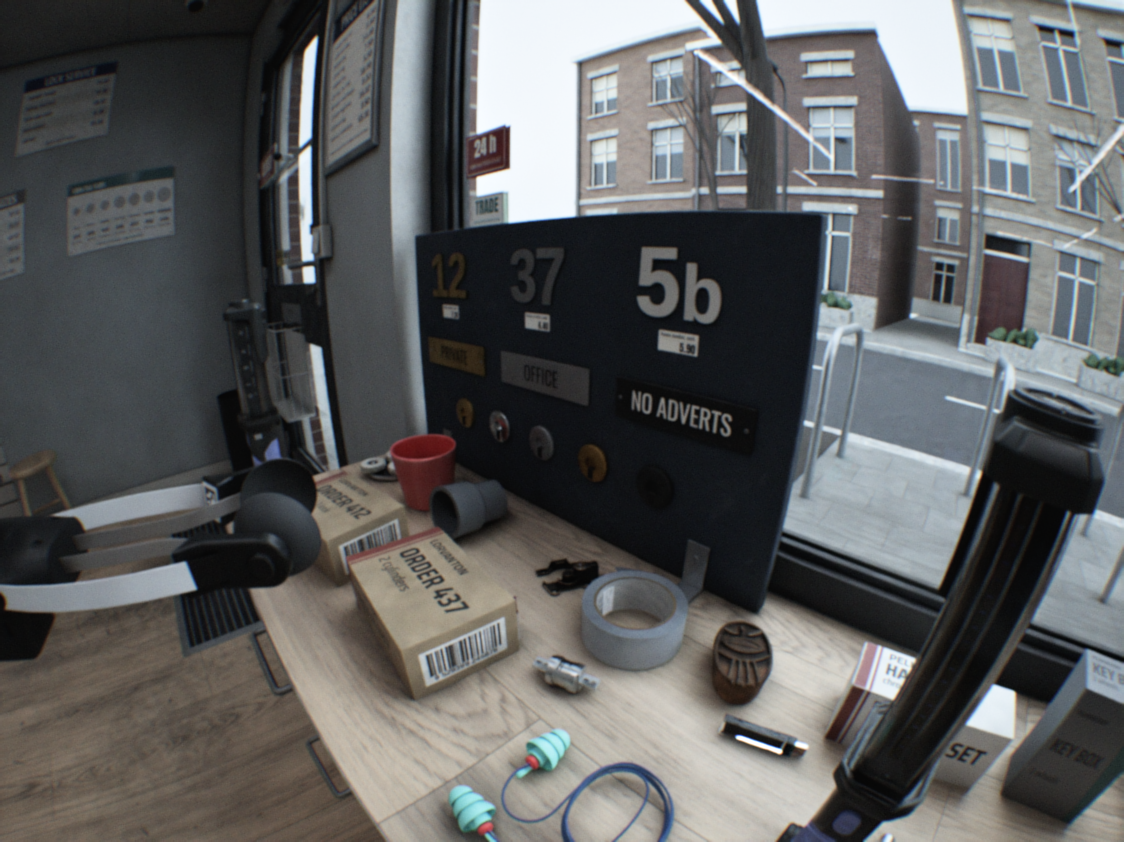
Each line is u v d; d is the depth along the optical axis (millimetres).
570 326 604
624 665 438
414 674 386
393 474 824
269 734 906
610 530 646
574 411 638
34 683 732
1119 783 152
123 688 888
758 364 439
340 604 515
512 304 675
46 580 118
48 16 551
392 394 979
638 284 514
